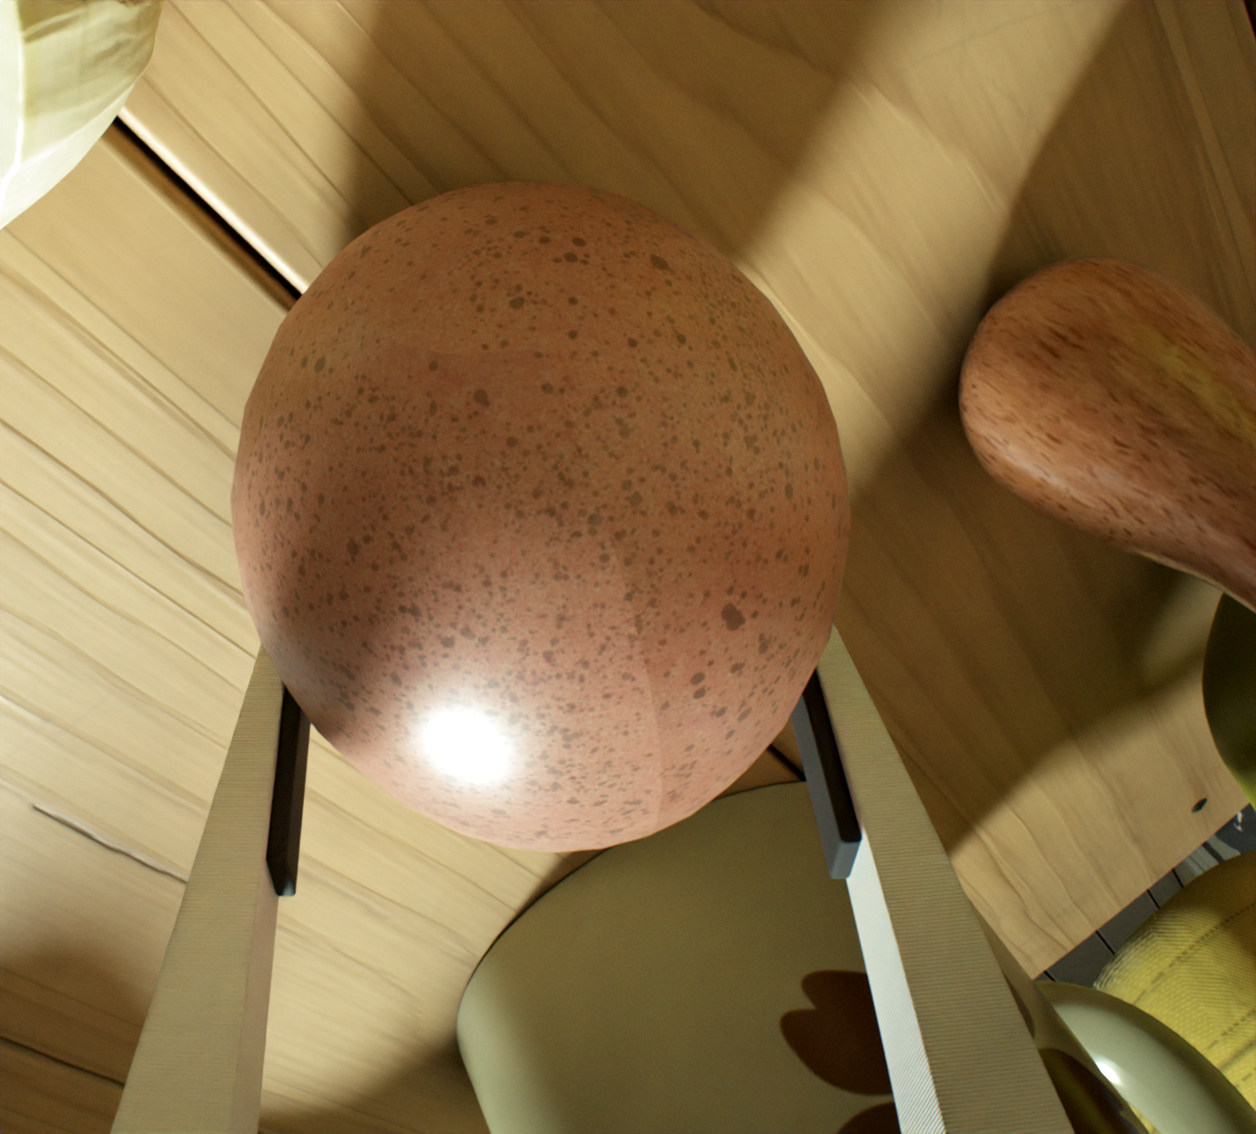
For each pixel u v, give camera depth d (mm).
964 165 155
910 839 106
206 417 144
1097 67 154
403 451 96
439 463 94
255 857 114
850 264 158
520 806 104
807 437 101
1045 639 208
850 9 141
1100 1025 215
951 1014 92
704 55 139
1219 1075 199
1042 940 269
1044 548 196
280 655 111
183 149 129
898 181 154
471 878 196
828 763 116
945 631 198
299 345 108
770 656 99
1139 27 153
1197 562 131
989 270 165
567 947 193
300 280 140
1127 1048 212
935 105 150
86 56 99
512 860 196
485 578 93
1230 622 188
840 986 168
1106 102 157
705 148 145
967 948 96
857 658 195
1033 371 147
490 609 94
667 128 142
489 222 104
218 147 130
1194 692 234
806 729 122
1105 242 168
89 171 128
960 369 172
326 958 197
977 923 98
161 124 127
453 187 139
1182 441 132
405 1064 219
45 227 129
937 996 93
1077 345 143
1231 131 166
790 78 143
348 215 137
